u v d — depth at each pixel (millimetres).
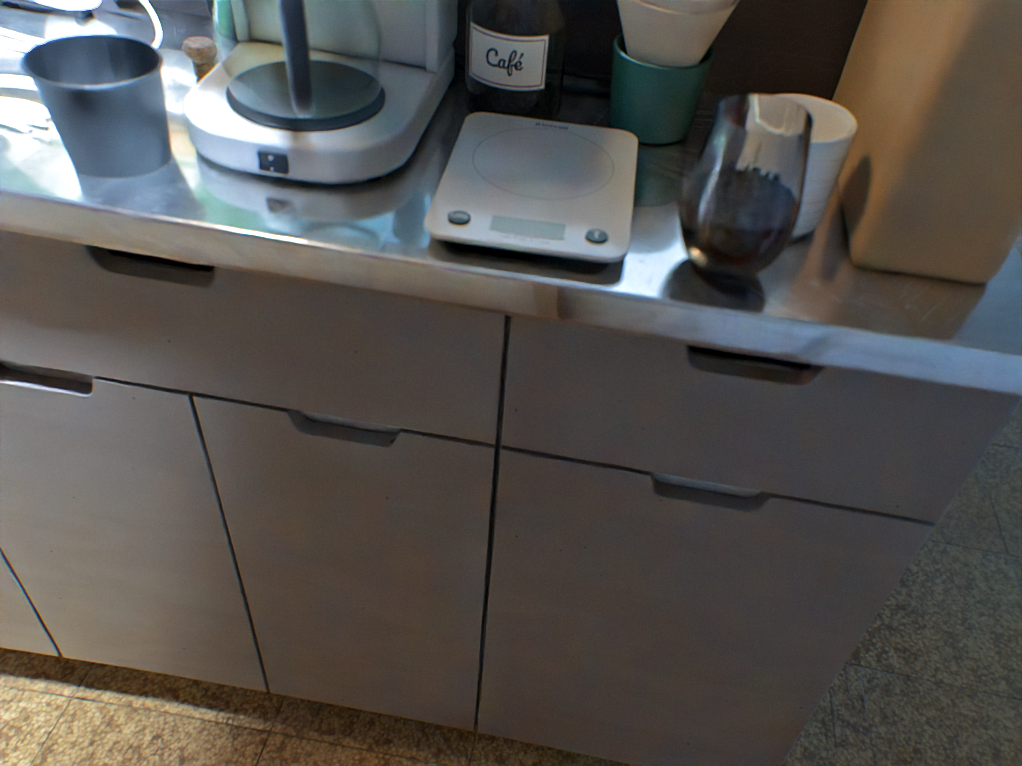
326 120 708
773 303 643
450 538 911
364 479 867
